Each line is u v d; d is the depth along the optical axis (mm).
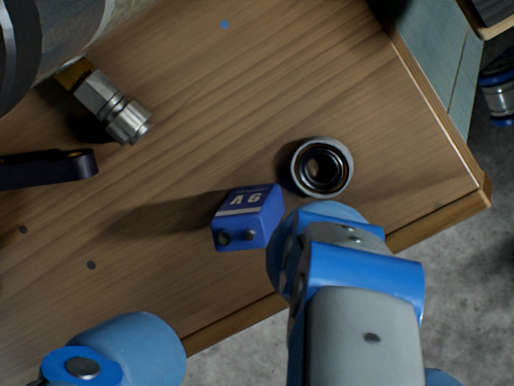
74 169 572
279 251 212
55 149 591
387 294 163
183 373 236
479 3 478
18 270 627
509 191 1484
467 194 553
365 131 552
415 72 545
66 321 632
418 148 549
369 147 554
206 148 575
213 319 610
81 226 608
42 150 597
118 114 554
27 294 632
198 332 616
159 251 602
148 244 602
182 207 590
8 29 307
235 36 550
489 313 1554
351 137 555
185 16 552
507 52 1248
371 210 566
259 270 593
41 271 624
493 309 1550
